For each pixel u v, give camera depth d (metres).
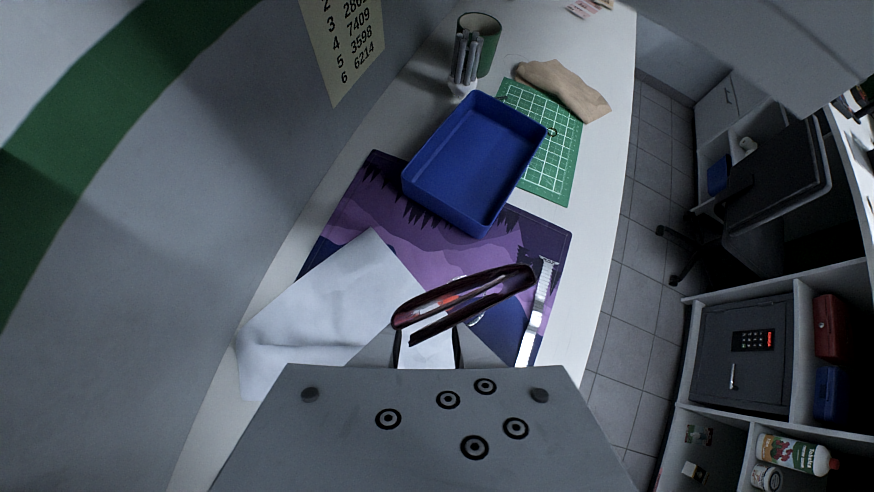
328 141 0.384
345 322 0.343
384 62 0.424
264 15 0.192
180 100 0.163
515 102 0.486
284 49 0.232
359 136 0.439
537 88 0.502
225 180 0.238
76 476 0.147
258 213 0.305
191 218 0.216
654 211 1.532
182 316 0.240
